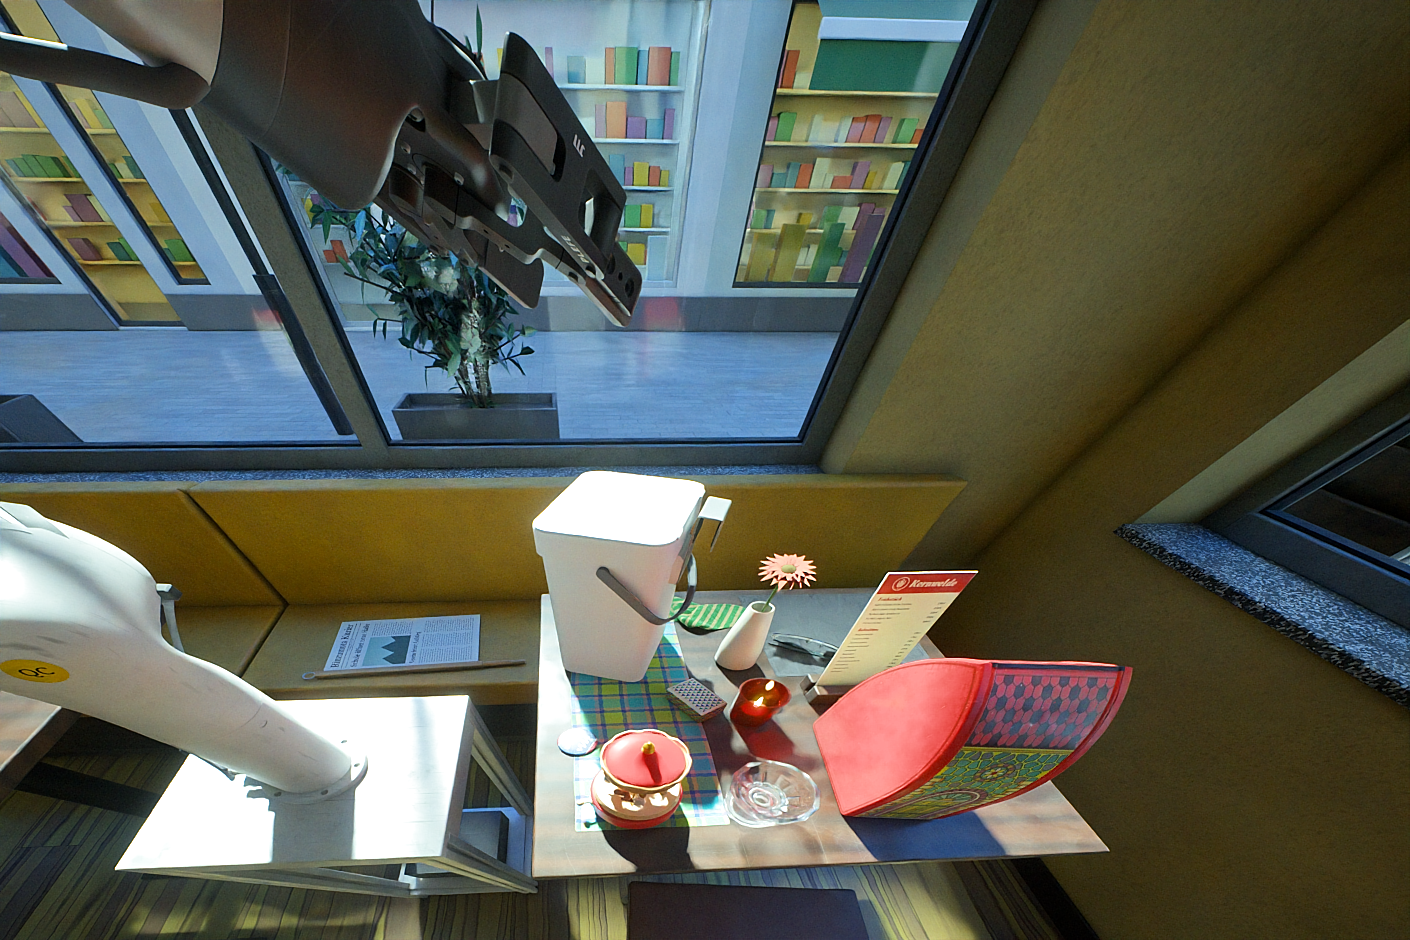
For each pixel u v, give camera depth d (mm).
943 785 374
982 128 607
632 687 605
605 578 418
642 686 606
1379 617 685
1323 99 538
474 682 986
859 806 447
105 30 107
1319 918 682
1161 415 827
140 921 1062
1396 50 508
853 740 466
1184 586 811
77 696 252
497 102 121
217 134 589
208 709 311
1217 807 786
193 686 294
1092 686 310
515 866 1013
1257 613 712
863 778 443
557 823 473
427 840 435
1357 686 636
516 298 225
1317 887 682
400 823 447
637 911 672
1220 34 493
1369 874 636
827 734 522
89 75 110
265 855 424
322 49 111
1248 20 486
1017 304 710
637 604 441
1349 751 646
